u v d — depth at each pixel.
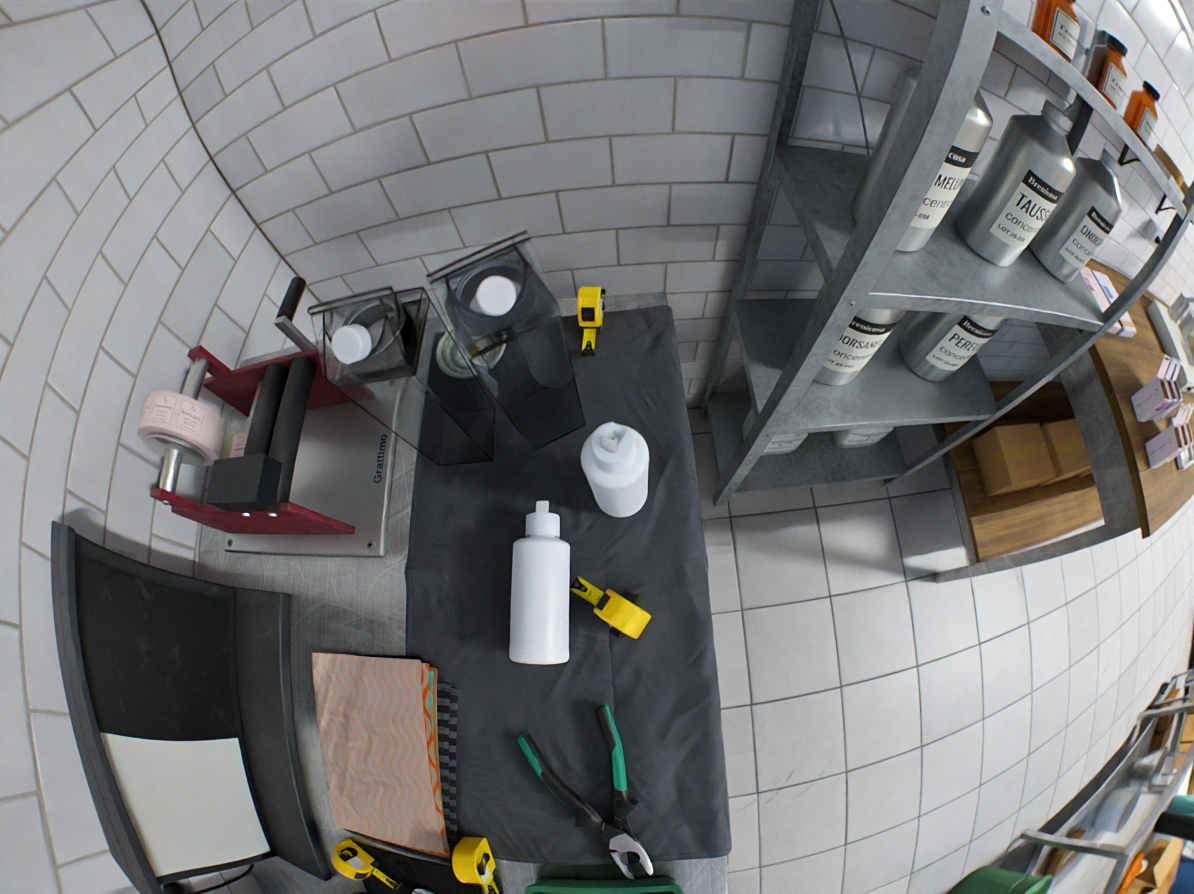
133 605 0.212
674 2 0.362
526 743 0.353
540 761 0.348
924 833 0.894
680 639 0.406
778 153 0.549
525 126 0.534
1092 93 0.098
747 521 1.351
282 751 0.328
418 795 0.329
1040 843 0.568
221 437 0.356
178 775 0.166
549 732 0.373
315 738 0.356
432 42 0.371
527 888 0.281
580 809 0.327
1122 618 1.062
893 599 1.235
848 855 0.906
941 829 0.886
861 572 1.274
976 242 0.466
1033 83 0.312
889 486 1.378
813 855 0.924
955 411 0.823
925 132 0.237
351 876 0.250
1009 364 1.284
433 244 0.729
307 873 0.262
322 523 0.385
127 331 0.290
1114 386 0.513
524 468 0.476
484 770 0.355
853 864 0.887
